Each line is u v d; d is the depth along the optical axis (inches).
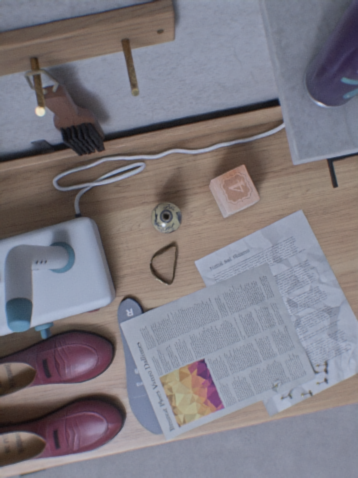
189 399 34.52
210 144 35.33
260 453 67.78
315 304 34.87
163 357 34.47
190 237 35.07
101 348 33.39
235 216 35.13
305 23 18.04
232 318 34.81
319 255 35.00
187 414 34.46
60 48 18.95
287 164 35.27
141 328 34.34
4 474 34.43
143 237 35.07
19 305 21.50
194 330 34.79
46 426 32.50
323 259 34.99
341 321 34.82
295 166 35.27
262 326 34.79
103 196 35.19
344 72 14.93
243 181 32.64
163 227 32.81
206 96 30.52
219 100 31.89
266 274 34.93
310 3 18.07
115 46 19.74
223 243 35.05
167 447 67.82
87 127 26.84
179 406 34.36
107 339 34.17
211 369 34.68
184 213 35.14
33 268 25.27
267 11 18.06
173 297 34.90
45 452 32.00
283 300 34.88
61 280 31.89
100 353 33.28
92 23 18.05
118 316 34.50
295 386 34.36
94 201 35.18
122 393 34.64
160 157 35.30
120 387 34.66
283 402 34.60
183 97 29.80
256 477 67.65
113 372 34.70
